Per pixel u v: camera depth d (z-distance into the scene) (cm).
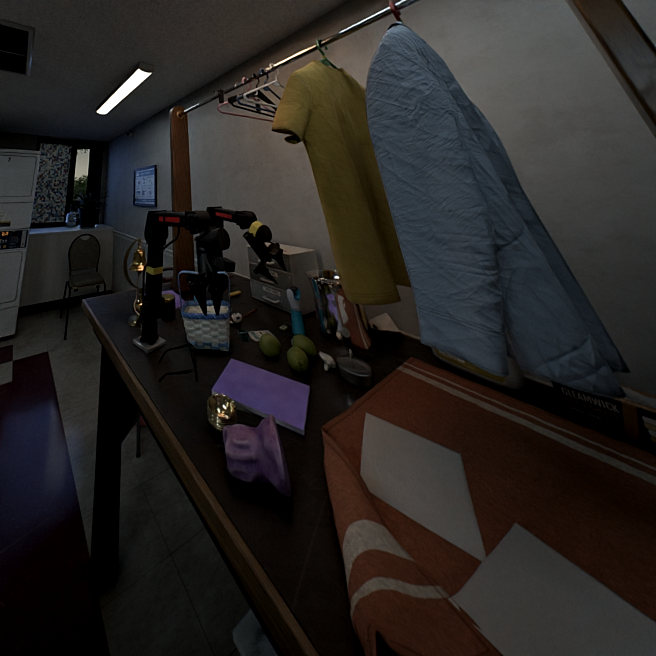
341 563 37.7
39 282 334.5
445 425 59.5
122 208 380.5
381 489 46.6
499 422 60.0
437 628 31.1
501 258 44.3
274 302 119.7
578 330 40.5
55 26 156.3
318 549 39.2
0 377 209.3
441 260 44.2
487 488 46.7
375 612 30.9
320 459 52.4
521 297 42.2
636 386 63.2
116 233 385.5
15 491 128.5
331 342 88.6
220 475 49.6
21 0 135.3
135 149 369.1
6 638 85.9
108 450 102.2
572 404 62.0
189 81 233.9
